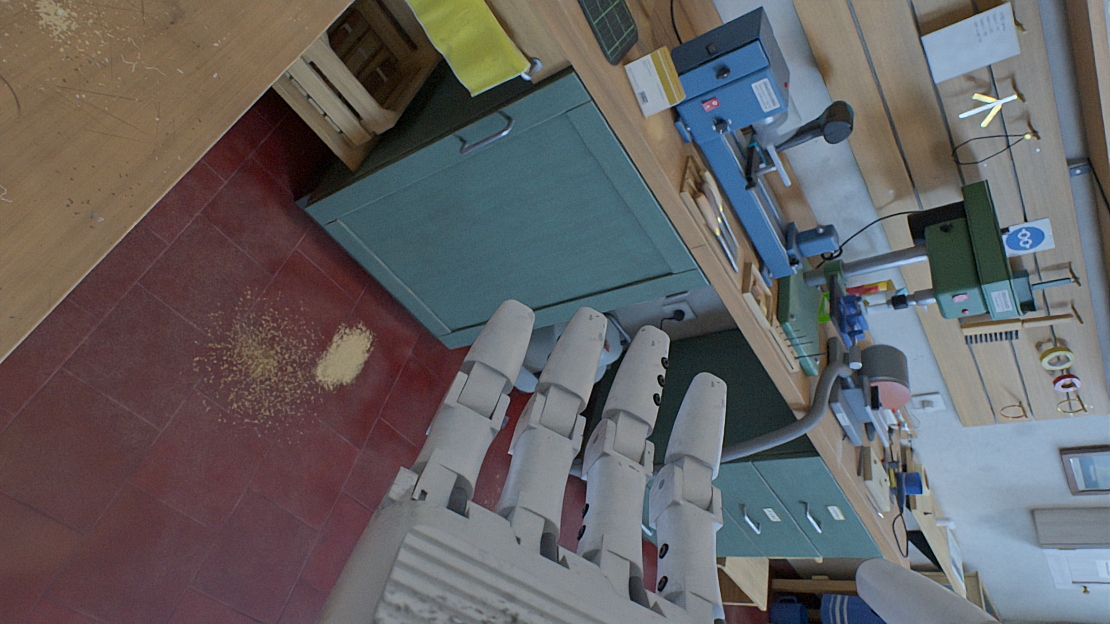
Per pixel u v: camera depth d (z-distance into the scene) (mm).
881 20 1321
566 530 2115
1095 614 2889
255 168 1493
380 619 74
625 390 178
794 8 1365
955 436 2244
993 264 1309
